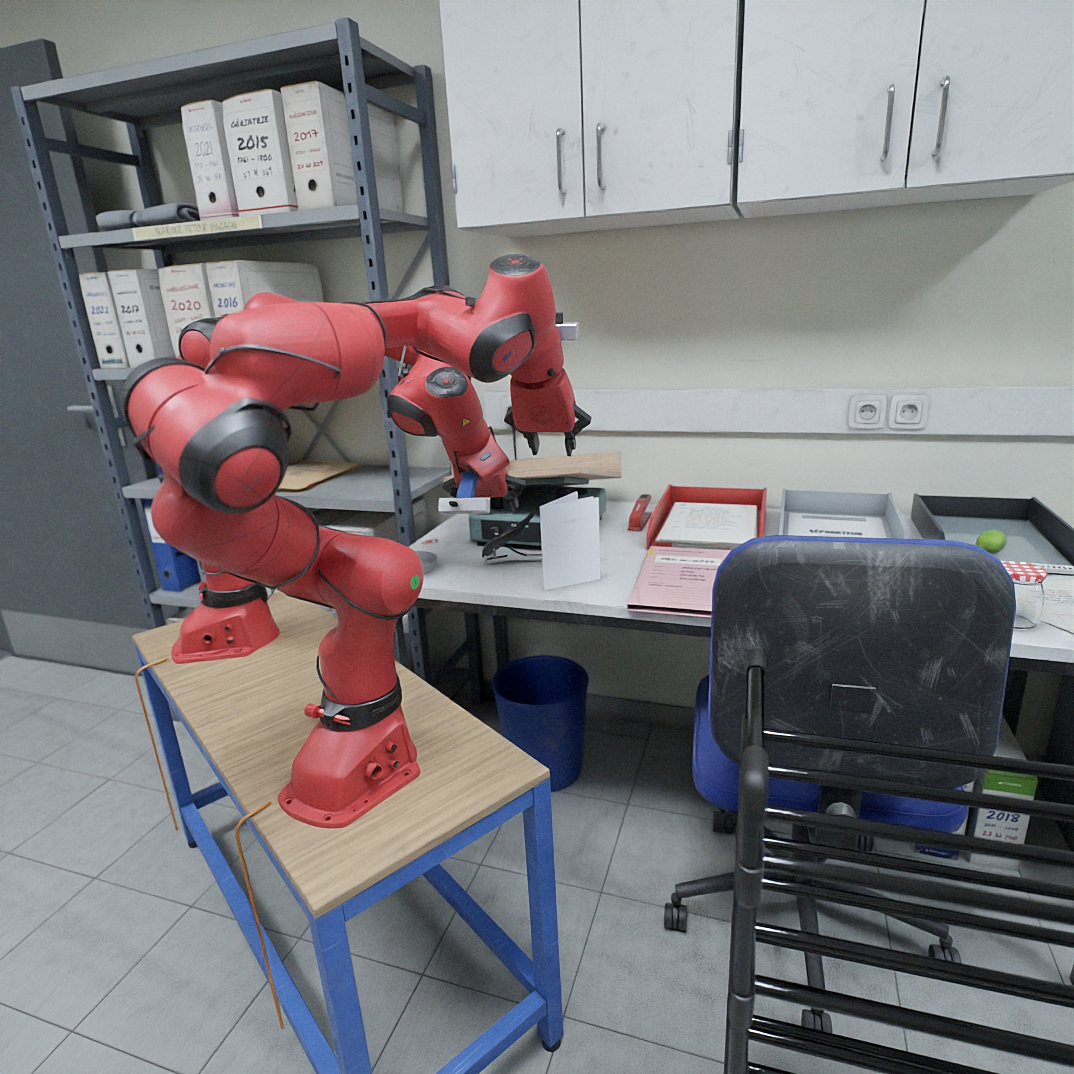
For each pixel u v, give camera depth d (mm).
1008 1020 1276
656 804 1859
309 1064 1264
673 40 1316
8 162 2075
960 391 1620
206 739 1203
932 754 814
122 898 1648
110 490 2381
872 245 1601
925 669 1008
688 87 1333
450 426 1191
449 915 1556
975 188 1323
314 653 1484
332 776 993
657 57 1333
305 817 993
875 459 1745
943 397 1635
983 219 1519
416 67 1748
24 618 2765
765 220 1654
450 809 1006
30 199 2093
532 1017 1197
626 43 1343
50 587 2652
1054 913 605
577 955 1446
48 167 1826
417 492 1903
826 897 834
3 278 2228
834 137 1284
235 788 1075
